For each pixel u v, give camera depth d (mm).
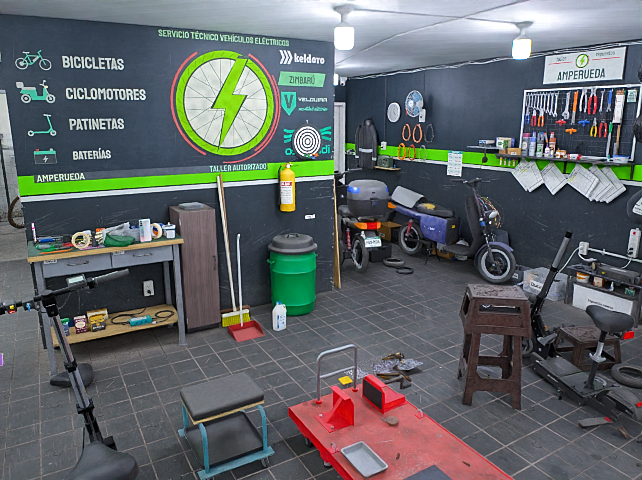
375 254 5843
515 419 2767
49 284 3550
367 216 4881
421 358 3494
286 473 2346
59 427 2688
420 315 4270
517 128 5185
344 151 8131
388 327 4023
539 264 5153
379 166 7176
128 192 3704
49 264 3113
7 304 1640
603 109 4360
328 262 4804
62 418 2771
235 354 3558
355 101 7737
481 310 2826
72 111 3396
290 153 4342
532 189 5061
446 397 2996
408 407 2604
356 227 5075
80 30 3316
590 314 2839
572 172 4634
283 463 2416
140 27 3507
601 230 4517
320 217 4647
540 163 4995
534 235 5164
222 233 4169
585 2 2820
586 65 4425
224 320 4043
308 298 4252
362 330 3967
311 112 4366
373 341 3768
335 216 4750
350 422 2453
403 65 6157
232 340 3786
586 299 4339
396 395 2648
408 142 6752
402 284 5082
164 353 3571
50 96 3308
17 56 3161
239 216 4217
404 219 7034
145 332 3924
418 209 5703
